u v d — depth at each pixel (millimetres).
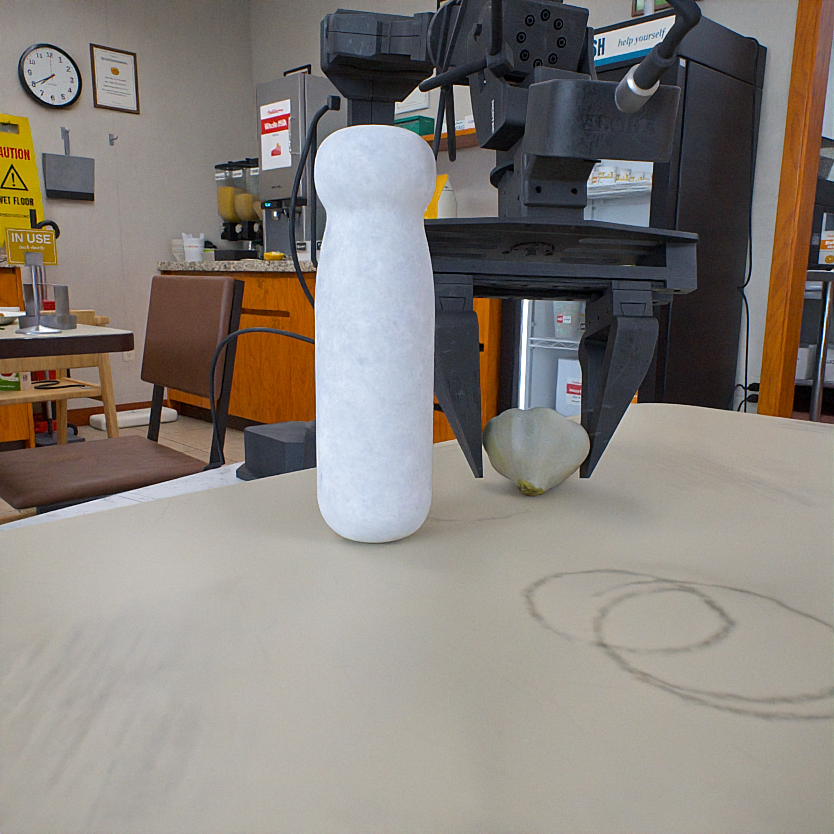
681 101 2262
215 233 4735
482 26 370
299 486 369
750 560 279
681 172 2322
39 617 227
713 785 156
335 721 176
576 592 249
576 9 371
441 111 566
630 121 269
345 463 276
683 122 2298
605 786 155
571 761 162
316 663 202
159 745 166
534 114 290
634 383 358
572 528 312
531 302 2831
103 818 144
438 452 443
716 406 2714
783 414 2777
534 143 289
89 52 4095
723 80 2416
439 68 470
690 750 167
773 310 2700
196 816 145
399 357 269
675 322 2425
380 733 171
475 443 357
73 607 234
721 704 185
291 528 308
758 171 2695
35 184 3950
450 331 341
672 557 281
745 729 175
